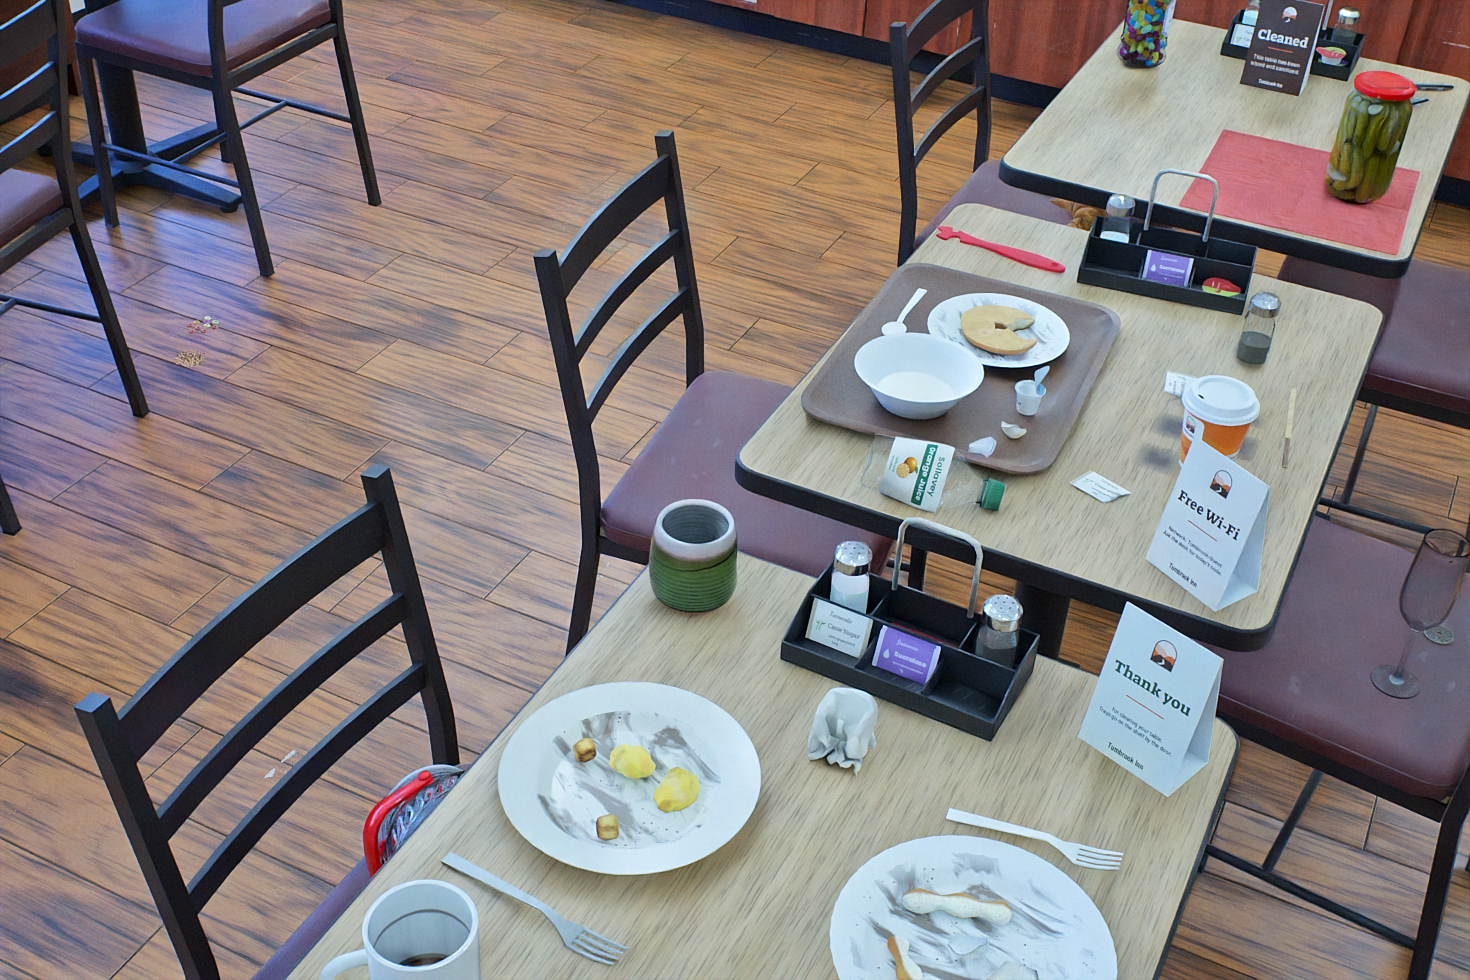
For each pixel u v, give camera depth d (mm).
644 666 1604
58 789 2424
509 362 3396
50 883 2287
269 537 2910
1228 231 2419
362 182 4008
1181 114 2712
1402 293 2801
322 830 2384
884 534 1828
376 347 3419
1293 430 1982
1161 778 1496
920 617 1653
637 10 4985
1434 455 3272
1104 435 1956
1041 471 1864
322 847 2359
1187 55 2917
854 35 4725
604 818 1422
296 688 1623
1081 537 1798
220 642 1521
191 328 3447
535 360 3406
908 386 2001
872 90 4584
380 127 4257
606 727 1526
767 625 1659
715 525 1686
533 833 1405
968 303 2158
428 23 4831
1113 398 2021
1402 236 2398
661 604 1678
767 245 3843
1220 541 1690
